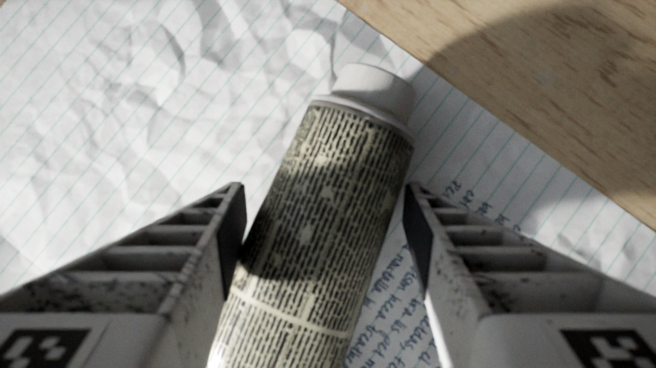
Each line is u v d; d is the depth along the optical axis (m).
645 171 0.166
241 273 0.138
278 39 0.173
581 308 0.097
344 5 0.175
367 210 0.133
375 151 0.131
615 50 0.171
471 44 0.172
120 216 0.167
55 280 0.094
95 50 0.174
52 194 0.168
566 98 0.169
